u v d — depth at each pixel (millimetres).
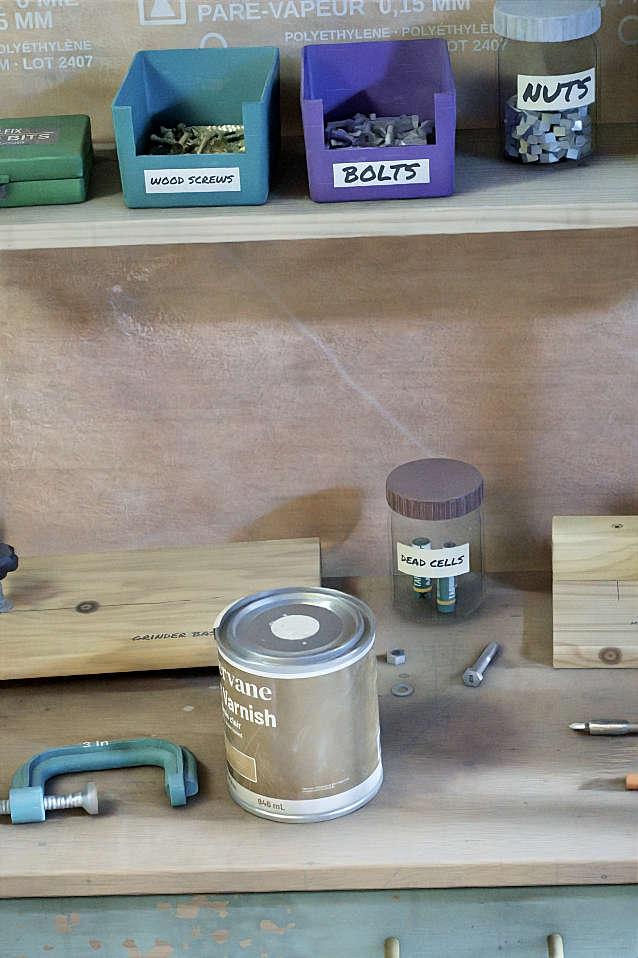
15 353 1868
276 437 1891
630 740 1663
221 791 1632
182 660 1734
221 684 1592
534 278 1821
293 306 1836
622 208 1602
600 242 1809
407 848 1561
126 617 1776
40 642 1752
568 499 1913
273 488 1916
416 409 1881
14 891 1567
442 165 1612
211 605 1783
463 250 1813
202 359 1854
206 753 1676
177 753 1642
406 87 1720
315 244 1811
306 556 1841
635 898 1583
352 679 1560
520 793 1612
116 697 1750
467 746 1667
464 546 1787
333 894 1589
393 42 1707
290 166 1700
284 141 1751
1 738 1708
